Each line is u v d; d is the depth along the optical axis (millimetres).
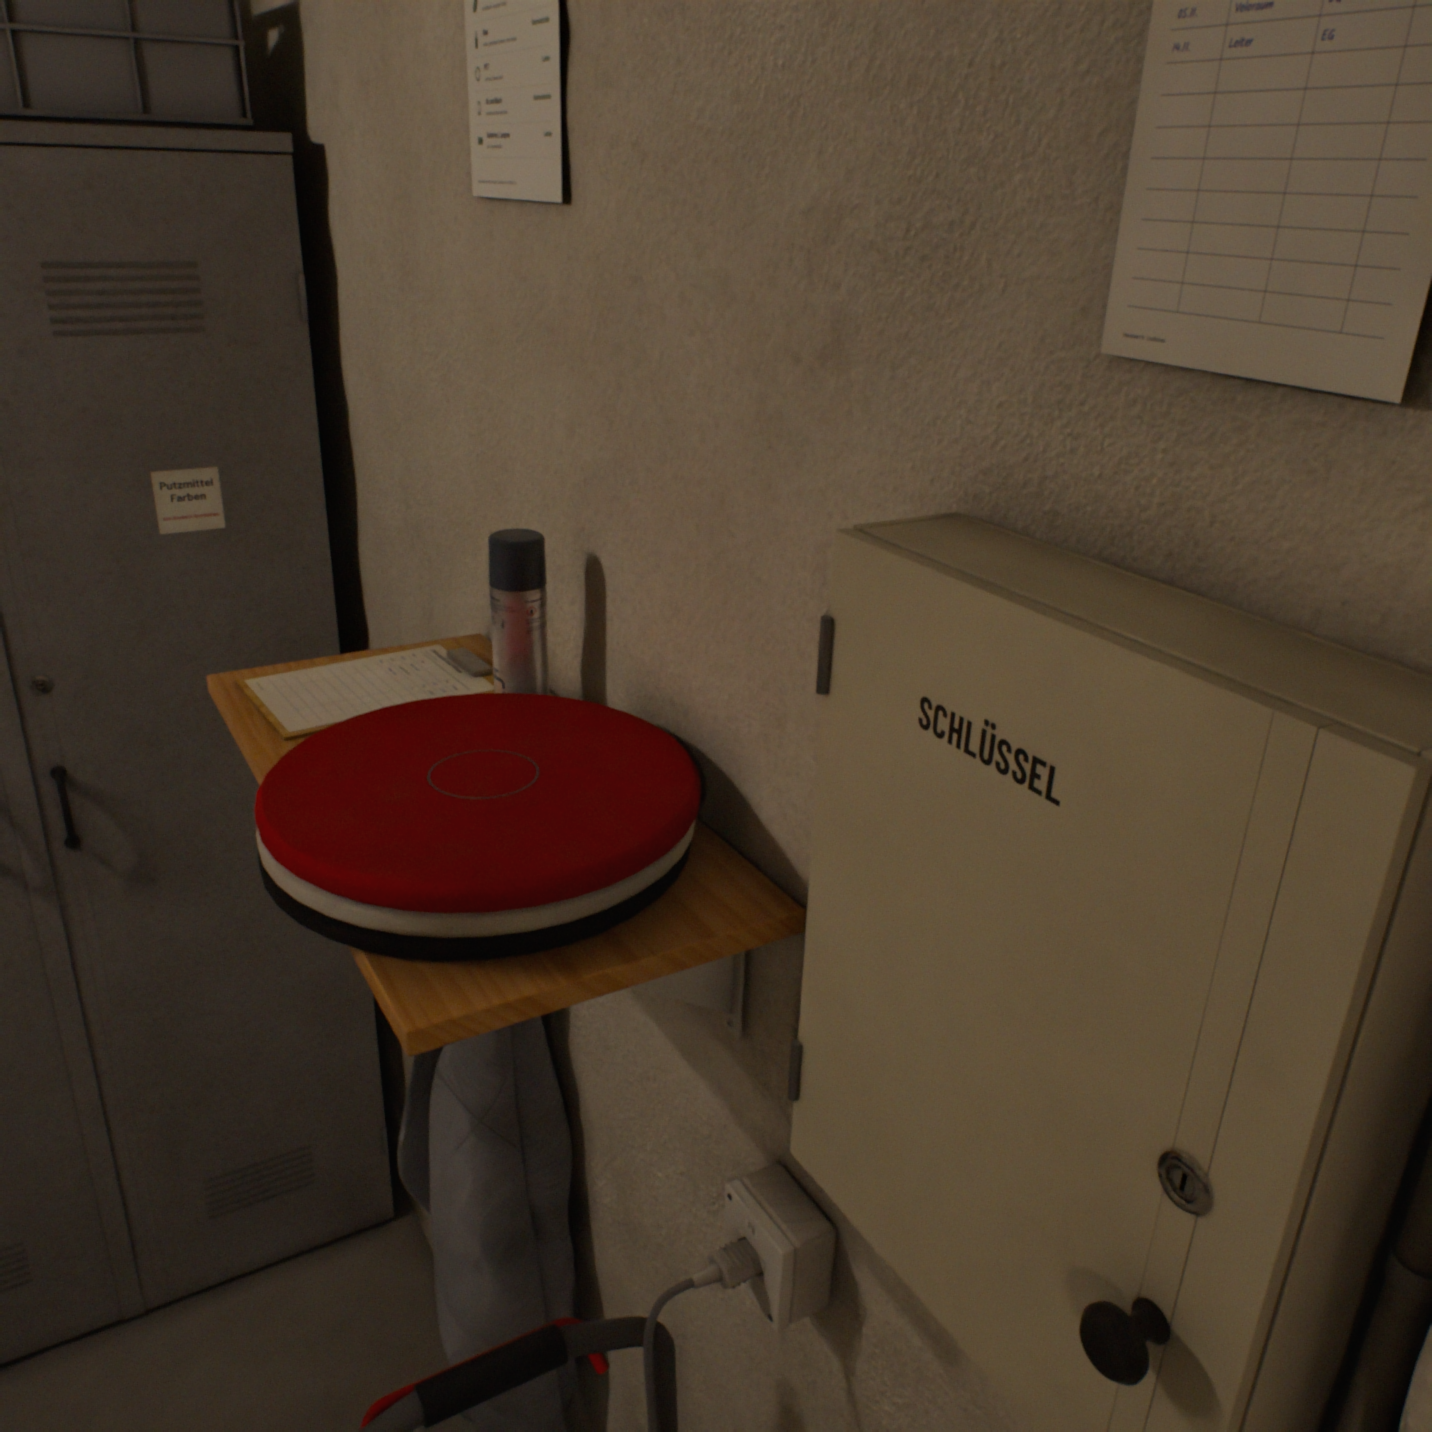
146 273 1567
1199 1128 500
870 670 638
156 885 1863
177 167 1542
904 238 689
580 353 1069
